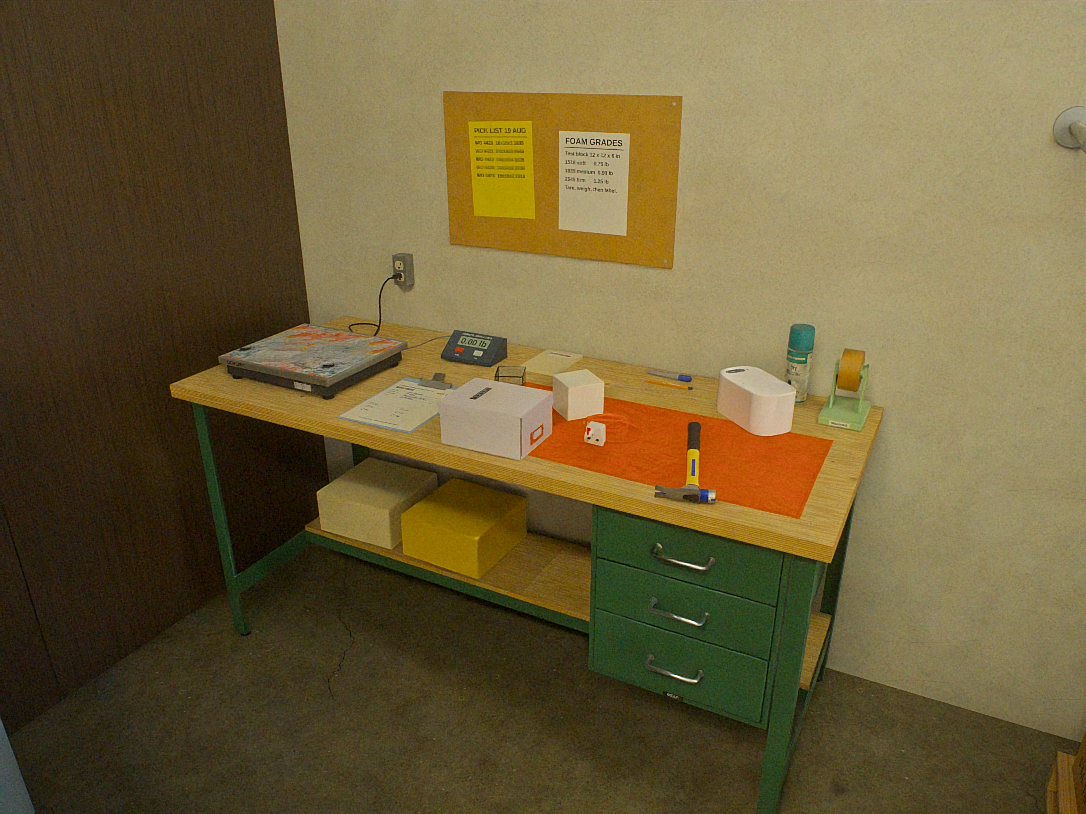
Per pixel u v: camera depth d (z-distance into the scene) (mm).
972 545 2208
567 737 2302
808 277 2162
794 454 1912
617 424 2061
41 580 2288
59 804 2081
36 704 2340
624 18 2144
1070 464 2020
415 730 2327
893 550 2319
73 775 2168
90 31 2122
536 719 2365
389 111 2582
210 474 2464
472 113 2440
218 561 2878
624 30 2155
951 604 2295
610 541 1842
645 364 2479
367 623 2770
